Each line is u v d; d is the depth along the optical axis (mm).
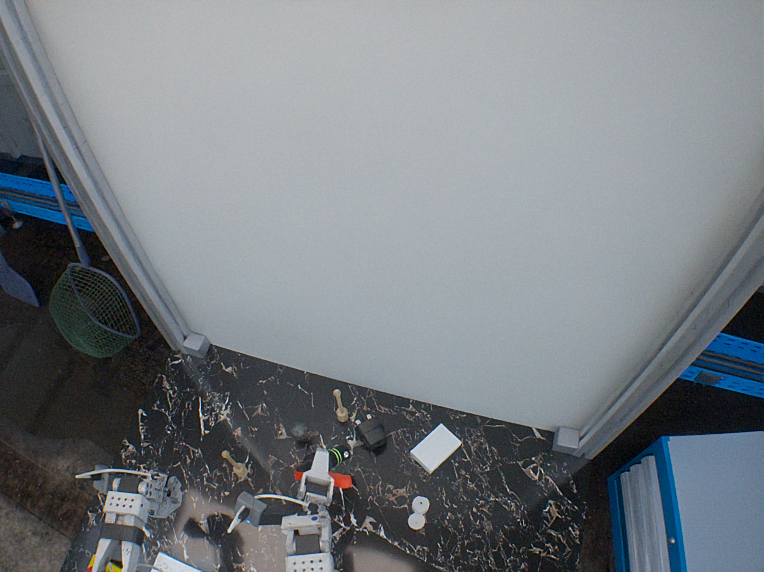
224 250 691
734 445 1105
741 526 969
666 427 1553
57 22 430
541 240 499
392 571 711
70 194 1755
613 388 679
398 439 853
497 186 462
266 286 735
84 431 1600
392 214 536
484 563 712
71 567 694
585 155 402
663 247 450
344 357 844
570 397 734
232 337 923
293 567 497
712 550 944
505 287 576
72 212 1667
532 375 714
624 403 629
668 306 512
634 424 1572
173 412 890
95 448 1561
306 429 828
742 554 925
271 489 799
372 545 738
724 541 953
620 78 335
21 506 1406
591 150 396
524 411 815
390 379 860
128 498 542
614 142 382
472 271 571
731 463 1075
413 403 896
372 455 836
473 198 484
